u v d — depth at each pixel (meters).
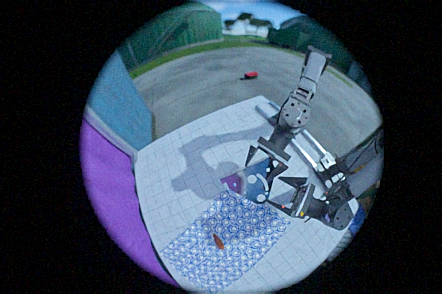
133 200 0.333
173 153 0.512
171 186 0.421
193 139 0.555
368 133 1.523
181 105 1.912
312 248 0.239
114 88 0.570
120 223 0.191
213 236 0.301
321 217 0.164
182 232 0.314
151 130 1.397
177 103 1.966
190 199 0.395
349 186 0.155
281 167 0.248
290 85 2.371
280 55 5.174
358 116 1.915
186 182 0.434
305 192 0.219
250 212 0.364
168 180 0.436
